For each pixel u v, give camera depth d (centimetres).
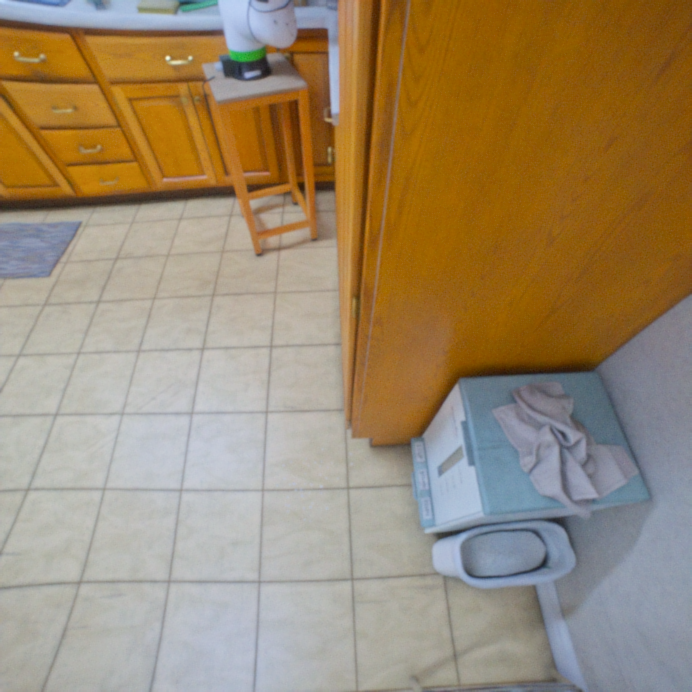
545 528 92.8
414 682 93.6
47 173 181.8
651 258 51.4
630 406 74.1
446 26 27.0
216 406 142.6
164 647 101.1
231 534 118.4
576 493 64.9
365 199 45.4
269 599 108.4
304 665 99.4
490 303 60.7
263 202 208.5
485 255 50.6
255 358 154.1
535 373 86.0
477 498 69.9
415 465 110.8
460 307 61.5
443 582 111.2
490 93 31.4
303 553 115.8
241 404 143.3
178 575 111.2
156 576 110.8
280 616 105.9
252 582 110.8
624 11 26.9
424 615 106.3
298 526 120.3
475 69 29.7
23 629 103.4
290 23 103.6
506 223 45.5
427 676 98.3
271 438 136.3
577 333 70.3
